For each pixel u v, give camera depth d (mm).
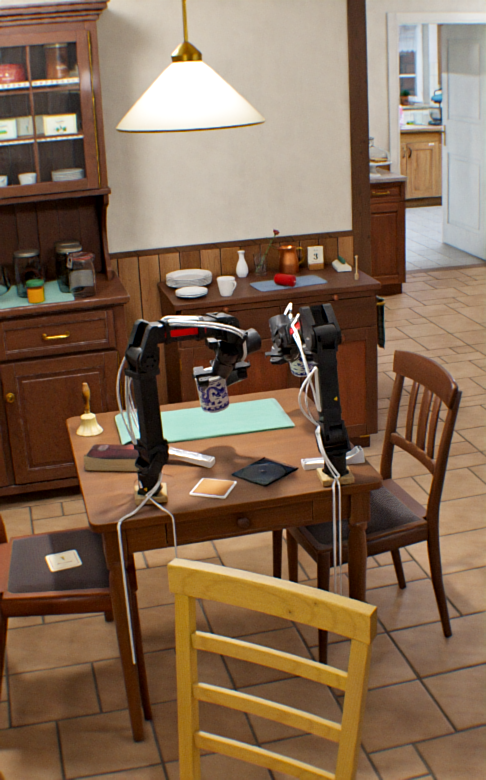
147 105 2505
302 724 1746
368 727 2806
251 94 4471
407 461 4583
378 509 3097
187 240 4611
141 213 4514
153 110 2482
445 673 3036
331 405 2622
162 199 4519
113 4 4184
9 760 2711
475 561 3684
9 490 4235
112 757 2721
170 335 2496
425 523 3035
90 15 3849
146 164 4449
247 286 4467
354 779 1714
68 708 2940
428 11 7432
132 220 4514
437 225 10093
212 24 4324
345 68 4545
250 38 4388
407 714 2852
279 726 2831
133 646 2590
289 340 2785
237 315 4318
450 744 2710
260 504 2584
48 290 4235
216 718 2878
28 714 2914
